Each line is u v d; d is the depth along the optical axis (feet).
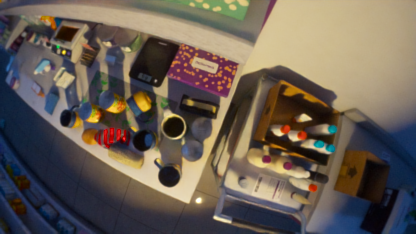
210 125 1.834
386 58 0.891
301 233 1.689
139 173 2.080
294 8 1.135
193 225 4.683
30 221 3.069
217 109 2.120
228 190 2.173
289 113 2.300
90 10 0.758
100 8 0.725
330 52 1.373
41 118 5.172
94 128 2.065
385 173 1.643
